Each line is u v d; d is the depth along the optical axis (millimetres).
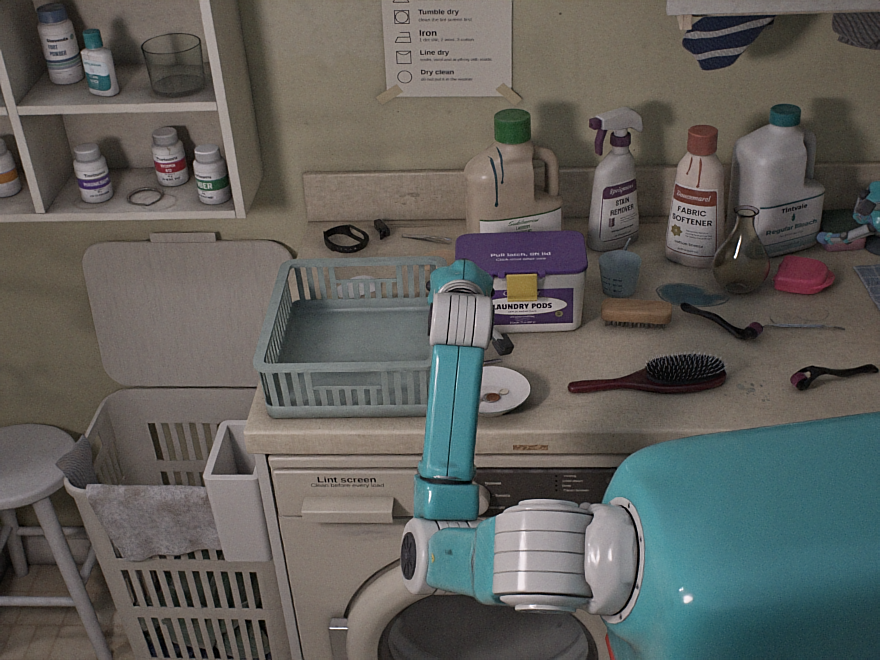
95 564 2918
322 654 2143
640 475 1216
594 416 1819
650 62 2142
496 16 2106
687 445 1241
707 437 1252
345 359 1964
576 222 2292
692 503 1169
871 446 1221
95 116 2254
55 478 2477
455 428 1504
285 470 1901
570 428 1799
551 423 1811
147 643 2591
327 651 2137
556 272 1924
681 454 1229
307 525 1967
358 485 1905
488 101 2200
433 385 1501
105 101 2059
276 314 1905
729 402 1831
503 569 1194
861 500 1156
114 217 2173
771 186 2065
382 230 2269
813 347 1933
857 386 1847
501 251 1975
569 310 1971
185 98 2053
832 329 1971
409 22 2121
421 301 2063
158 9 2130
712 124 2202
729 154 2234
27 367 2606
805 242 2159
